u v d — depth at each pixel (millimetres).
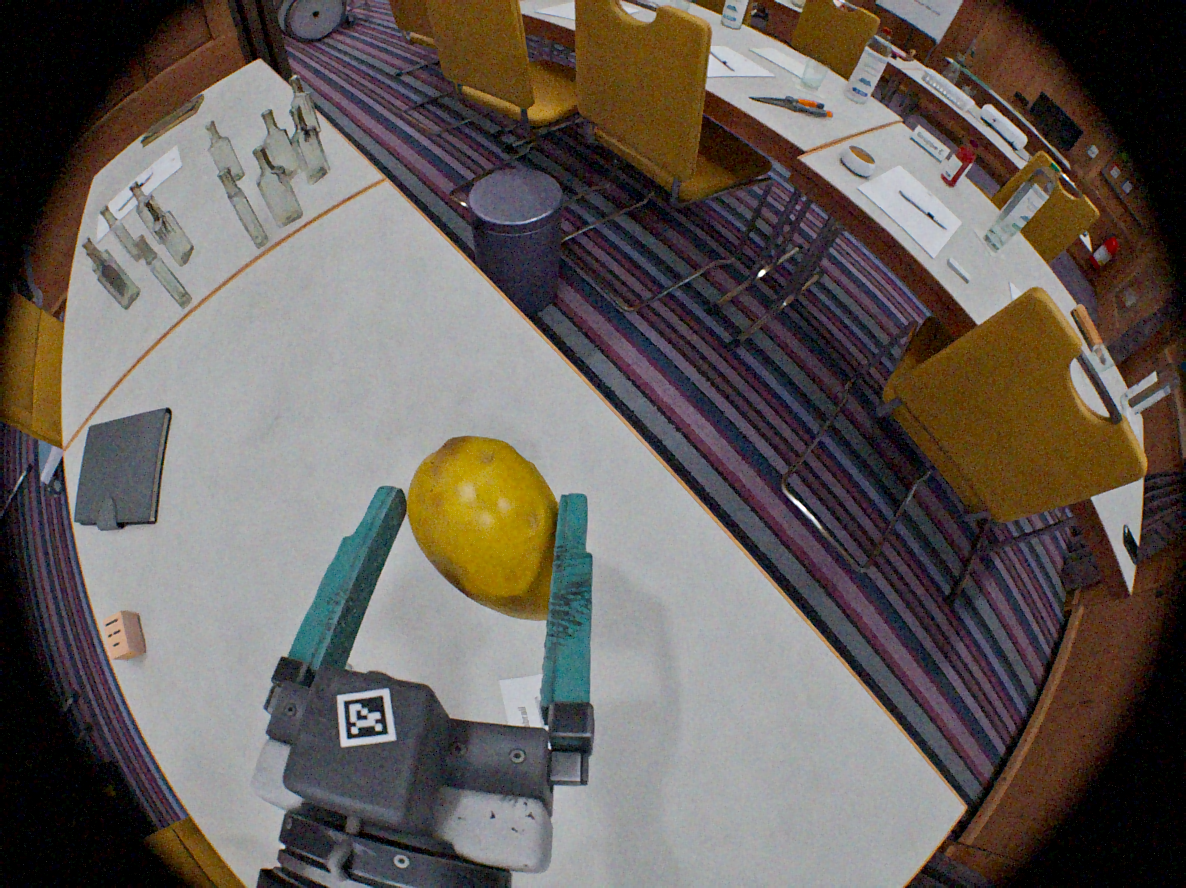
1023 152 1394
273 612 377
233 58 1202
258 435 443
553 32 983
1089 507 559
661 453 1289
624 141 1031
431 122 1813
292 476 432
